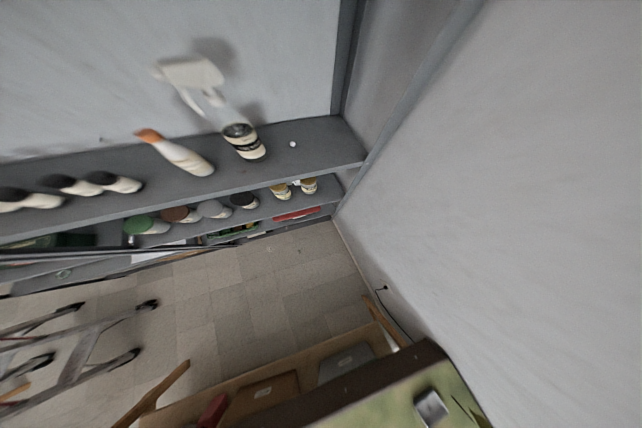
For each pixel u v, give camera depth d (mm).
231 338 1148
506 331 276
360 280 1362
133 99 303
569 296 180
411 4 202
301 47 298
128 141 382
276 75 332
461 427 430
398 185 384
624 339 155
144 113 332
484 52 161
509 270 228
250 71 312
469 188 232
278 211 690
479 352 366
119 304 1207
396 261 584
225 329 1170
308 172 368
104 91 279
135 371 1049
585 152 132
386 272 744
